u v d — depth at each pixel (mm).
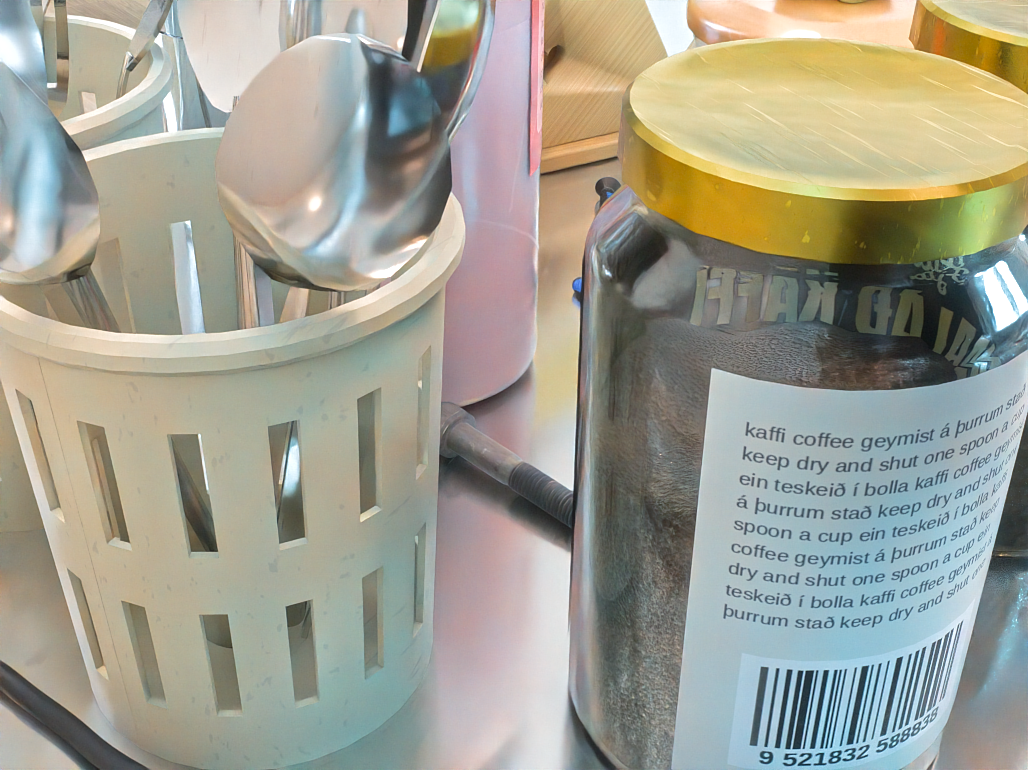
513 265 450
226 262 362
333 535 299
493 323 453
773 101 273
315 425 281
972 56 340
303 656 360
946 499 269
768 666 287
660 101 272
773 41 301
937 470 263
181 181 348
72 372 269
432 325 300
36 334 263
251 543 291
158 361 258
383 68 220
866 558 271
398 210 241
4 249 246
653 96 273
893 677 293
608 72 628
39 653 366
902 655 290
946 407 255
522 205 443
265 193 236
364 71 220
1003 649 370
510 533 410
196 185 350
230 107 343
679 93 276
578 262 557
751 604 280
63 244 249
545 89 615
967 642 314
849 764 304
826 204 238
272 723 324
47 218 241
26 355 274
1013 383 264
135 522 288
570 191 614
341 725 334
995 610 383
